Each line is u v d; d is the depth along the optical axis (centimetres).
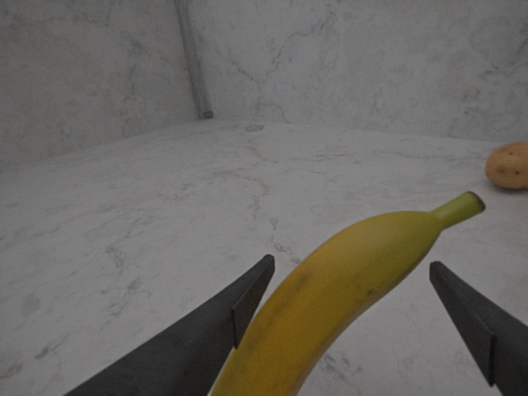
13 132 75.7
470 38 49.4
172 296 25.8
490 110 51.3
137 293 26.6
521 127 49.3
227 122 100.7
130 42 90.9
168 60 101.0
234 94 99.2
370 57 62.4
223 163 59.1
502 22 46.0
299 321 10.3
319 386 17.3
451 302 9.2
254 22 80.8
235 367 10.5
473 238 28.3
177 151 72.3
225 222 36.9
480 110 52.3
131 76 93.4
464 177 40.8
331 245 11.1
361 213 35.1
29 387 19.6
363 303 10.2
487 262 25.1
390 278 10.2
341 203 38.0
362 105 68.1
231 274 27.7
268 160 57.6
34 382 19.8
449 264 25.4
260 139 73.6
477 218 31.3
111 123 92.3
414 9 53.4
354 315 10.4
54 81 79.4
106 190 52.7
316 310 10.3
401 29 56.1
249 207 40.0
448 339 19.1
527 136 49.2
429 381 16.9
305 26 70.3
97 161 72.7
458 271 24.6
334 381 17.5
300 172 49.7
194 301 24.9
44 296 27.8
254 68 87.8
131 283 28.0
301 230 33.3
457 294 8.8
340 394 16.8
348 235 11.1
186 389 6.1
